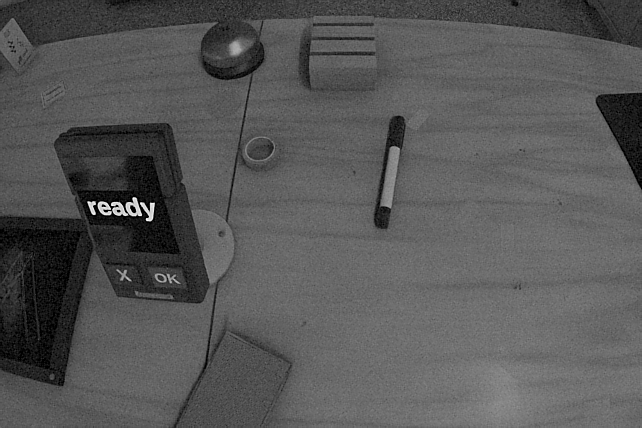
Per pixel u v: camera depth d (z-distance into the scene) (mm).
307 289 379
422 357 343
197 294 310
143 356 357
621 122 443
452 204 409
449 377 333
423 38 526
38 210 439
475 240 390
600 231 383
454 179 423
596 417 299
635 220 385
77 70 549
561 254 376
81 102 516
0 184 463
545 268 371
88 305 382
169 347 360
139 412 333
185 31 565
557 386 318
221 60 485
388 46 521
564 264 371
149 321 372
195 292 308
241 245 403
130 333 368
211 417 317
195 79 515
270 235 406
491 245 386
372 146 448
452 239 392
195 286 305
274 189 430
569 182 412
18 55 546
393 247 392
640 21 894
